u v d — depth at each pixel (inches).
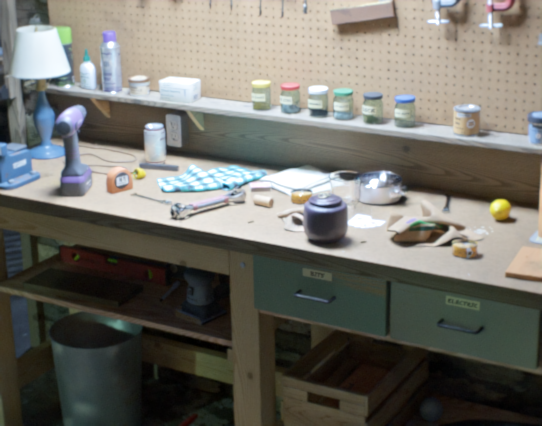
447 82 126.53
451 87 126.47
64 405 147.83
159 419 154.07
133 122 150.75
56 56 142.68
